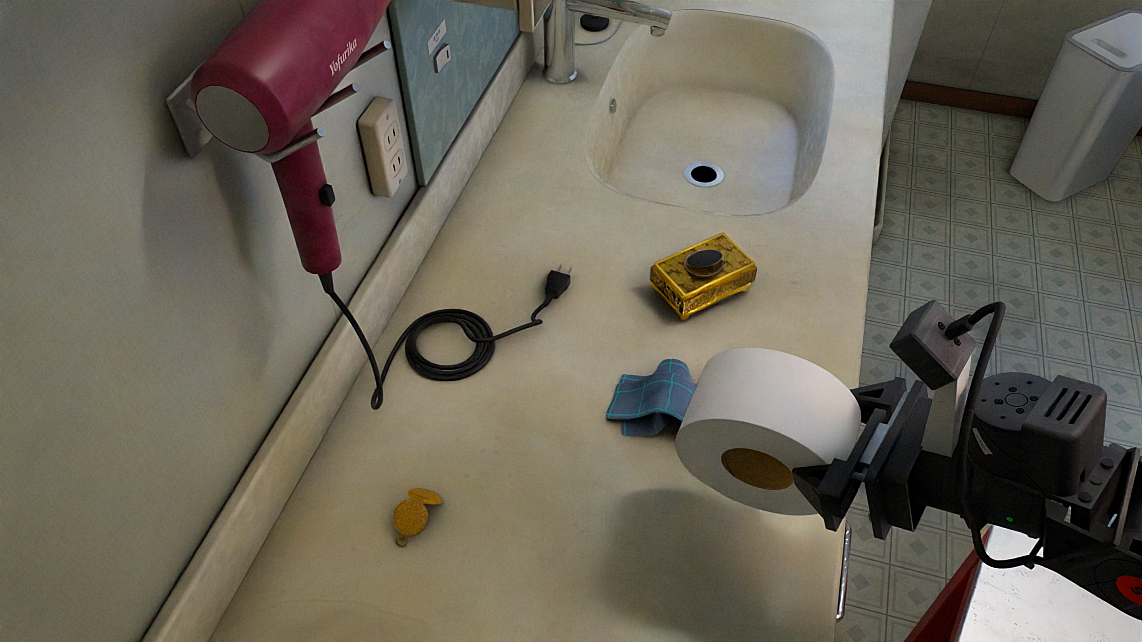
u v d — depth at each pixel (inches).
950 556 64.38
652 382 35.19
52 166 19.81
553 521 32.56
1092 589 21.87
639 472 33.90
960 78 98.00
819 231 42.67
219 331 27.59
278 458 31.64
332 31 23.50
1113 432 71.35
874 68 51.77
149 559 26.55
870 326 78.95
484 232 42.80
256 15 22.77
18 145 18.81
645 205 44.00
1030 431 21.19
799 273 40.83
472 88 43.59
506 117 48.89
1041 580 32.27
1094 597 31.84
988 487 23.52
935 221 87.95
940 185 91.55
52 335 20.88
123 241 22.55
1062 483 21.43
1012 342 77.62
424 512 31.79
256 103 21.51
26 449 20.85
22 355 20.13
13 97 18.43
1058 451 20.93
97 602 24.60
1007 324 78.99
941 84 99.15
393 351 37.68
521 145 47.24
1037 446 21.30
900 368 75.81
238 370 29.14
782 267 41.09
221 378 28.26
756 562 31.44
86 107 20.41
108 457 23.76
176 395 26.12
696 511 32.79
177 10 22.67
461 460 34.31
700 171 54.10
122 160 21.90
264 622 30.12
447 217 43.52
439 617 30.20
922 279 82.72
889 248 85.48
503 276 40.84
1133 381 74.71
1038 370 75.56
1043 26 91.32
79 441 22.54
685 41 57.09
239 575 30.68
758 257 41.54
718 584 30.90
